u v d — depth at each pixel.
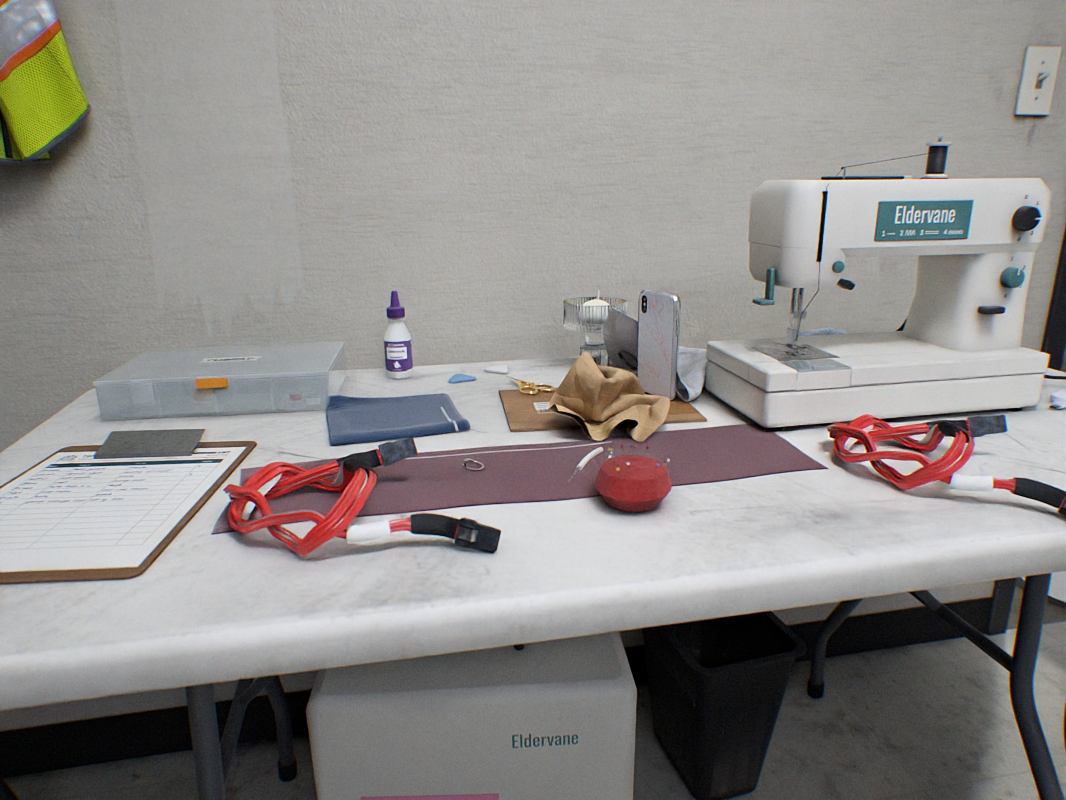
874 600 1.655
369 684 1.046
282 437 0.903
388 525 0.613
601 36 1.191
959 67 1.327
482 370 1.207
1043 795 0.964
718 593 0.581
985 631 1.747
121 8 1.052
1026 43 1.339
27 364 1.164
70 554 0.614
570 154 1.237
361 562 0.606
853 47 1.278
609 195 1.270
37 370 1.169
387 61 1.140
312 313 1.229
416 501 0.719
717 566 0.594
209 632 0.514
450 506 0.707
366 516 0.689
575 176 1.249
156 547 0.627
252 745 1.429
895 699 1.535
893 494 0.723
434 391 1.091
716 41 1.230
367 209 1.198
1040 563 0.642
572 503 0.712
